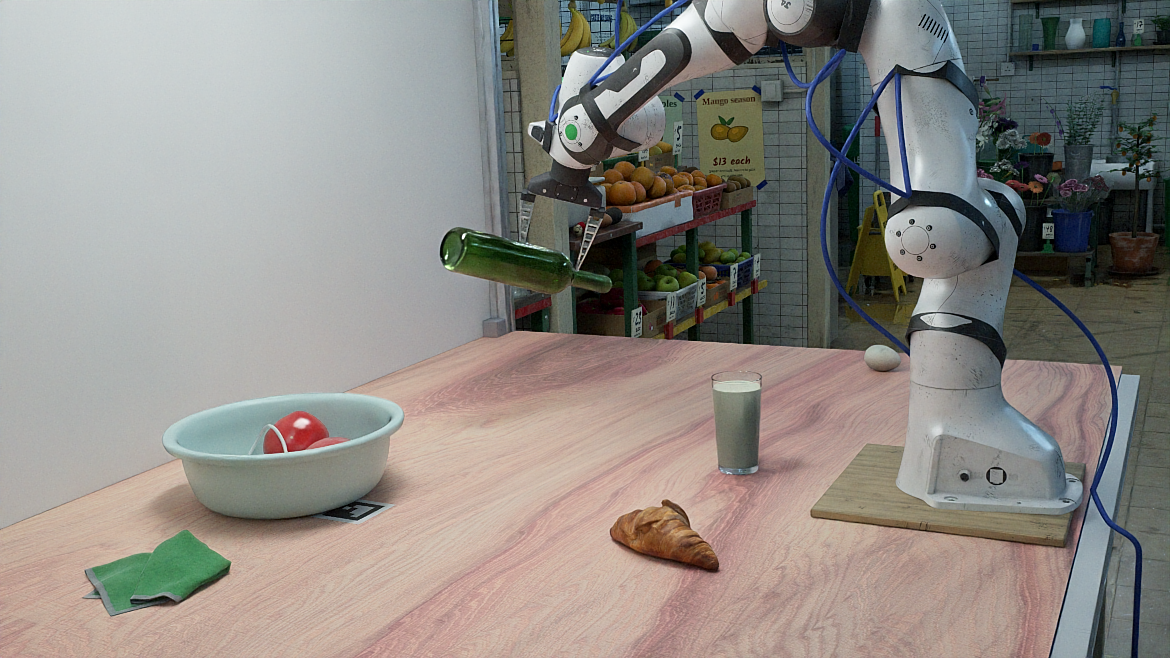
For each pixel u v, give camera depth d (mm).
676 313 3961
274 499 1564
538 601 1318
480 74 2611
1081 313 6245
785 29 1517
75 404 1714
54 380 1680
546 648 1209
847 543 1441
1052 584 1307
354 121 2246
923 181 1450
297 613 1315
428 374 2368
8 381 1615
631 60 1705
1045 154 7415
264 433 1806
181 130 1865
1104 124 8516
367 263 2303
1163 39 8105
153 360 1838
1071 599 1276
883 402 2034
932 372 1521
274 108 2050
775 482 1664
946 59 1470
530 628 1255
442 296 2540
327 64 2168
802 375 2235
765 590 1321
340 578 1404
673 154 4532
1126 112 8441
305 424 1754
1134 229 7267
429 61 2454
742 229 4621
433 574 1403
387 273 2362
